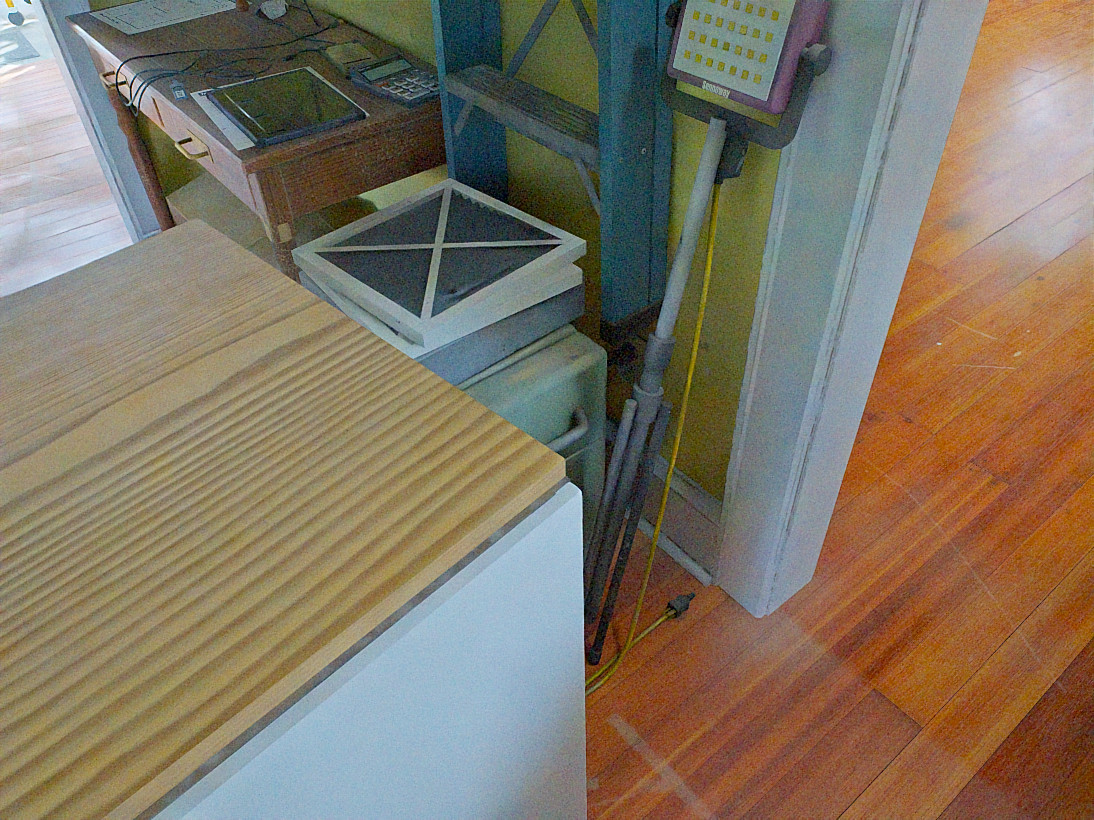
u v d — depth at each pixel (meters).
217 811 0.499
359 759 0.593
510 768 0.813
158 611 0.561
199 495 0.640
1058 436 1.761
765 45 0.822
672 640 1.420
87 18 1.760
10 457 0.681
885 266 1.012
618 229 1.118
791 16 0.794
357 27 1.702
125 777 0.475
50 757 0.486
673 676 1.369
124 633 0.548
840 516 1.615
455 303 1.064
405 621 0.571
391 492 0.635
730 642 1.413
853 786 1.226
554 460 0.654
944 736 1.278
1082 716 1.295
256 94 1.364
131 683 0.520
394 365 0.753
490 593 0.624
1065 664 1.363
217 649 0.536
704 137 1.071
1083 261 2.266
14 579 0.586
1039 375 1.912
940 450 1.741
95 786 0.472
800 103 0.831
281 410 0.712
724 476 1.370
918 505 1.630
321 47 1.522
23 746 0.492
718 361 1.250
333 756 0.566
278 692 0.522
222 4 1.801
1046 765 1.240
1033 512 1.607
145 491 0.646
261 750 0.507
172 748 0.487
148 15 1.757
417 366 0.751
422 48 1.534
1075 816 1.184
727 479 1.322
